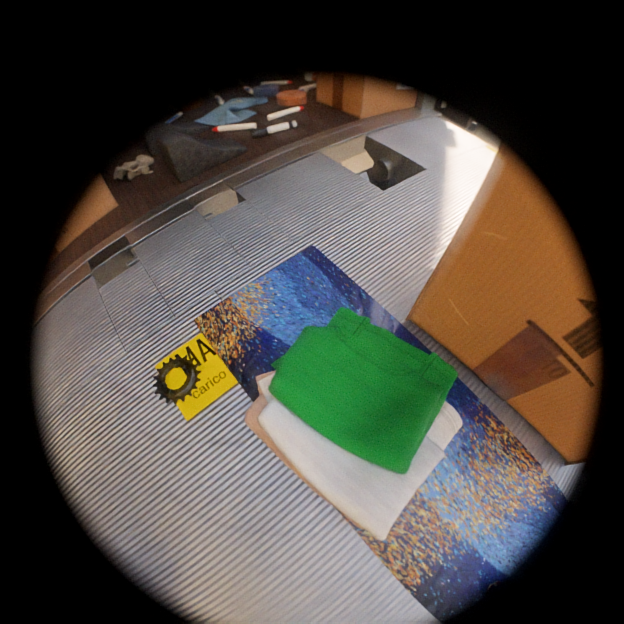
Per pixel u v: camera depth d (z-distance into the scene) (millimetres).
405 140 640
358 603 263
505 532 287
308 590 270
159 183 562
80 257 472
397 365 368
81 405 351
